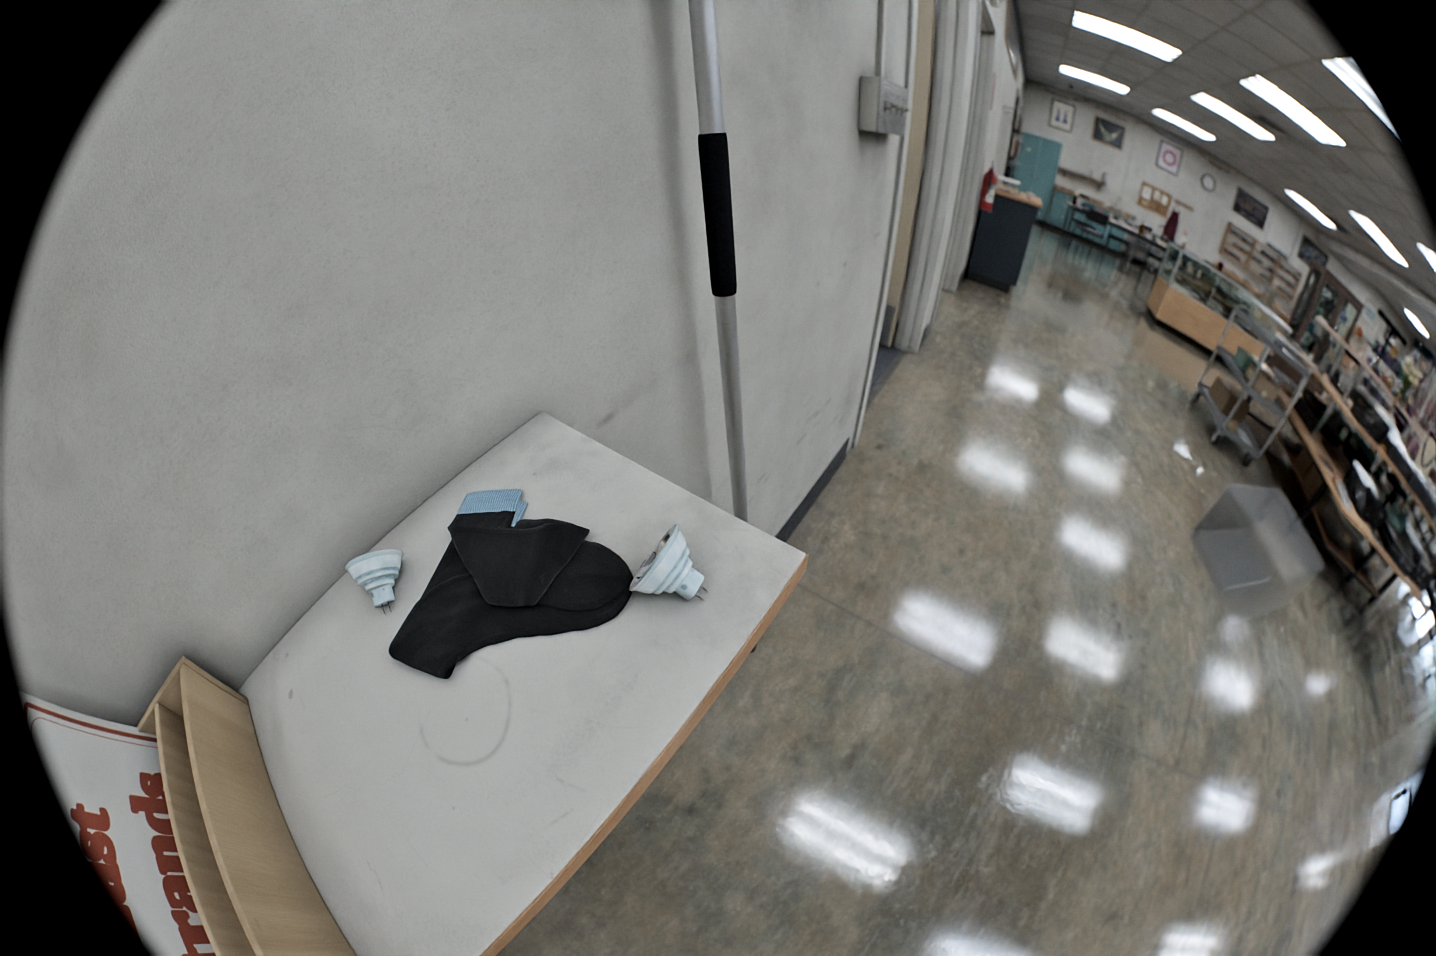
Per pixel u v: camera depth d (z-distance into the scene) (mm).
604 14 226
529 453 358
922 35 1084
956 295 2934
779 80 442
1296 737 496
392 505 293
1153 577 1167
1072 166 5512
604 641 240
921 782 852
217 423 142
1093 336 2633
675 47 301
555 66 230
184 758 84
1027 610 1154
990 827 739
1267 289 3539
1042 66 3696
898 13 577
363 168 165
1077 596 1164
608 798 177
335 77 109
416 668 214
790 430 1024
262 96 75
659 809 840
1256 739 601
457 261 263
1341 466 840
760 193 538
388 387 257
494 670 223
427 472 315
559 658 231
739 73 385
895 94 650
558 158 286
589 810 172
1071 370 2205
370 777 163
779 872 730
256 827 92
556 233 326
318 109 114
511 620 244
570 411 437
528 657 230
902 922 611
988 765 853
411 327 255
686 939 615
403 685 209
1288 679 675
